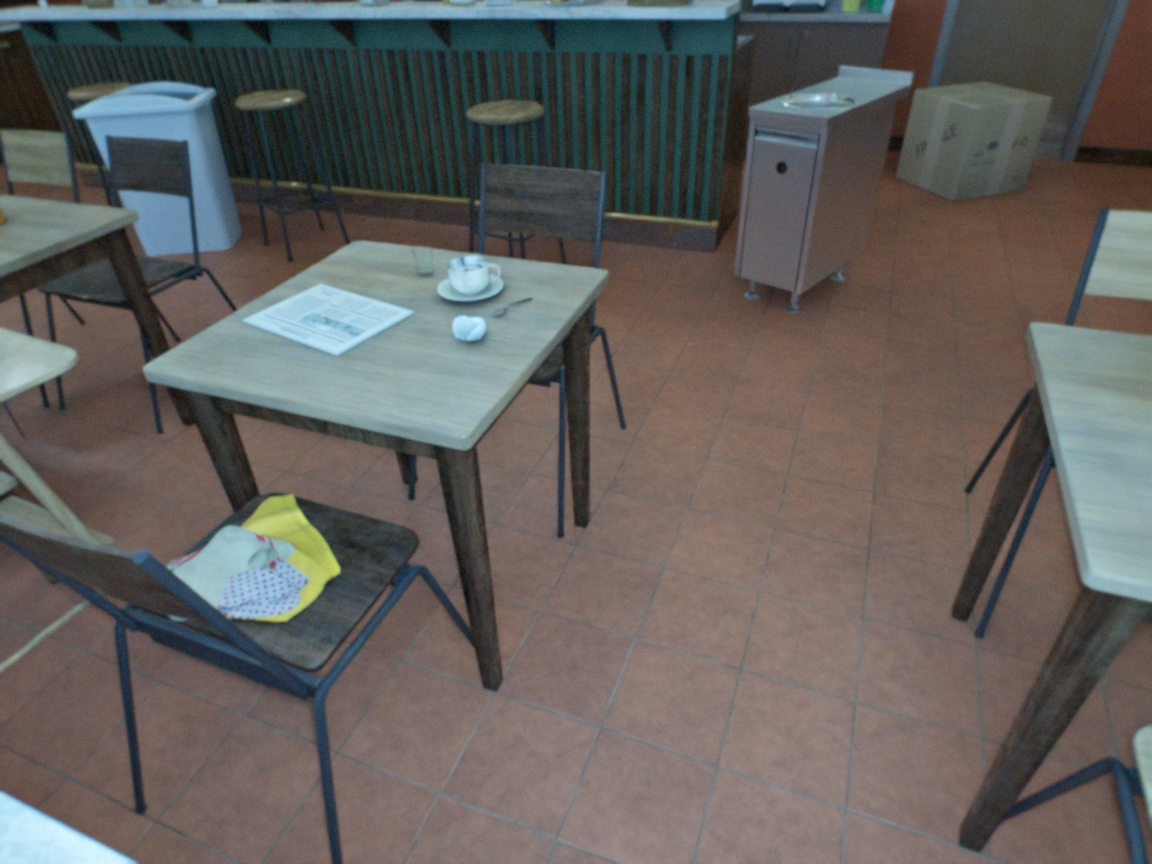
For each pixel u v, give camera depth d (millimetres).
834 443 2337
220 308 3354
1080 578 1835
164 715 1609
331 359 1361
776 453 2305
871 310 3095
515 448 2378
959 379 2622
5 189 5144
